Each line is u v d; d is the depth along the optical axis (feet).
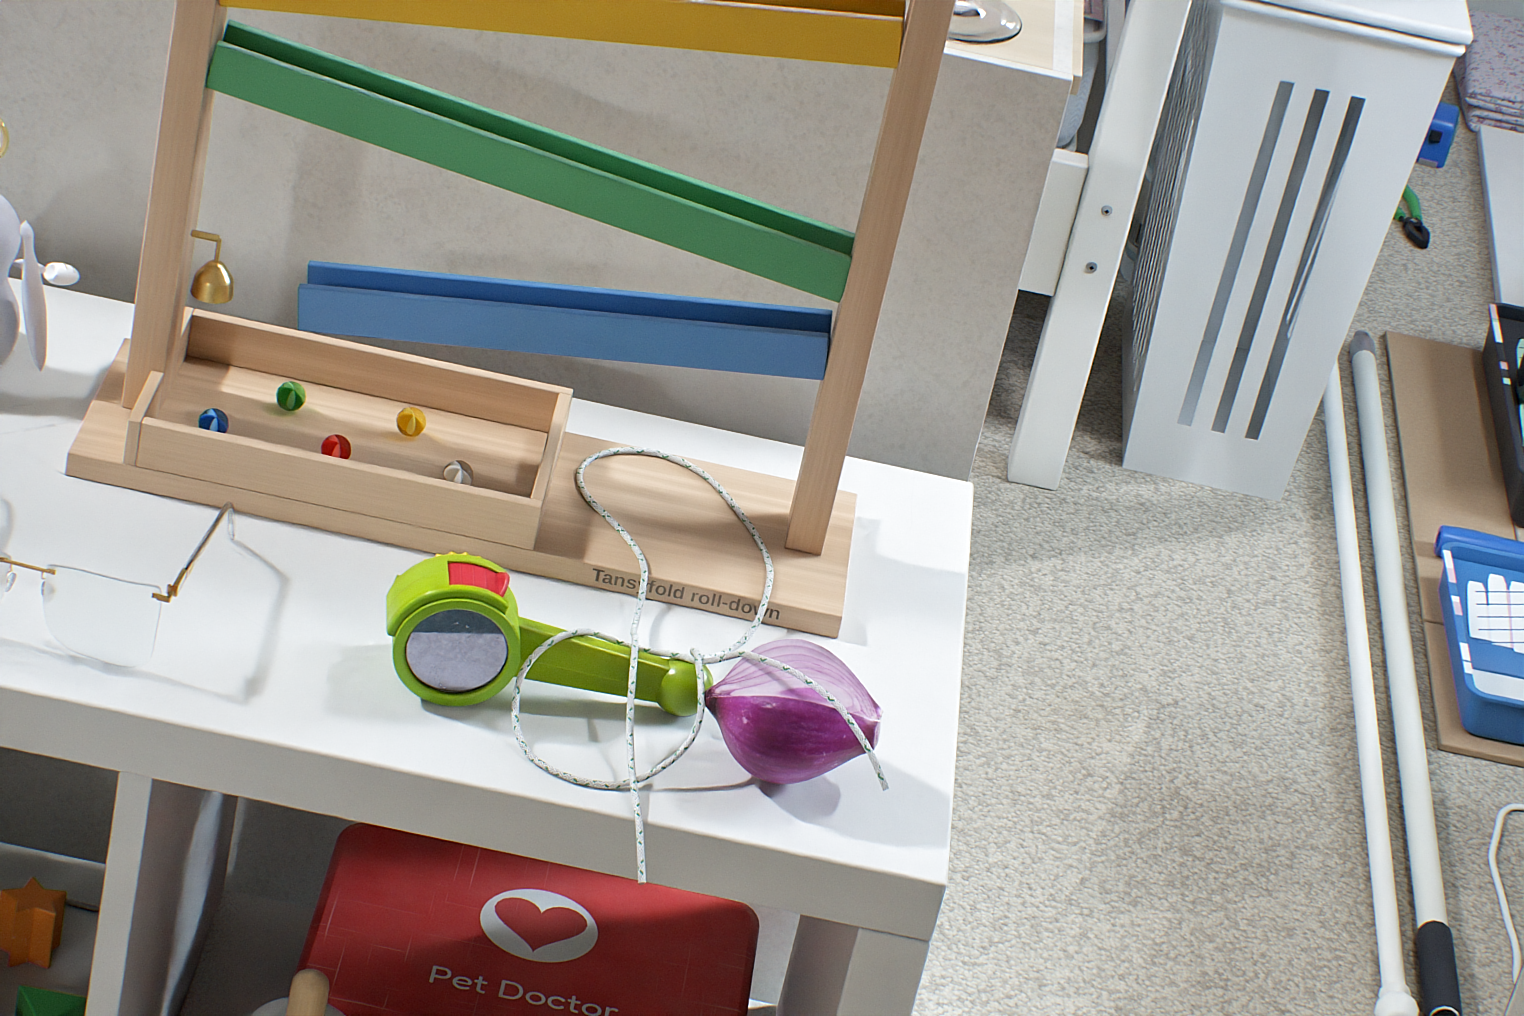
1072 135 12.051
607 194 6.335
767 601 6.449
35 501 6.368
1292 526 12.509
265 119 6.958
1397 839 11.024
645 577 6.440
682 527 6.614
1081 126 13.007
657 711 6.192
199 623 6.151
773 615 6.475
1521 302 14.212
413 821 5.960
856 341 6.416
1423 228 14.668
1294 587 12.166
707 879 5.968
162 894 6.493
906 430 7.159
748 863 5.947
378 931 7.136
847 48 6.176
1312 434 13.098
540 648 6.064
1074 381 12.194
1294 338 12.312
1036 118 6.835
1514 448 12.779
